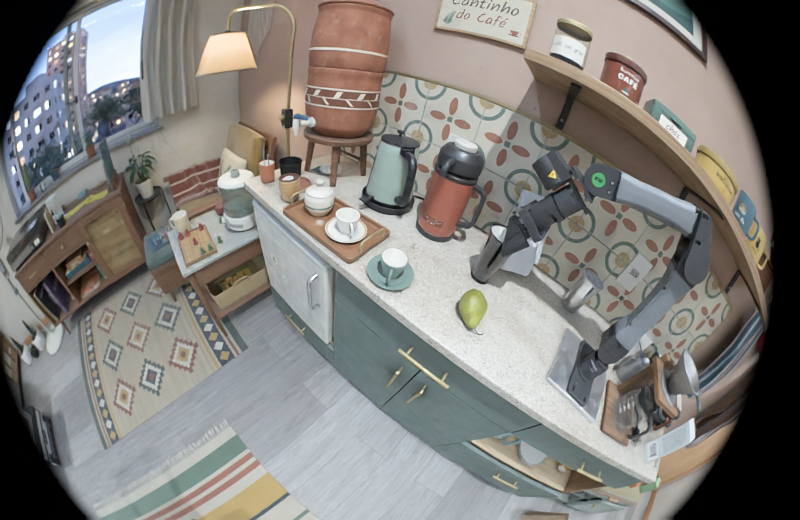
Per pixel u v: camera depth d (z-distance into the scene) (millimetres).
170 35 633
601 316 568
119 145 843
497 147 608
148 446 538
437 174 572
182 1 521
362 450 888
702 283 239
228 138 1372
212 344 1094
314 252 656
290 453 809
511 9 345
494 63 485
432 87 633
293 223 629
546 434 370
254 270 1338
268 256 926
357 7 407
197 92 1154
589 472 301
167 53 716
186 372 927
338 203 718
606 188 281
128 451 440
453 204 589
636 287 449
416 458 884
